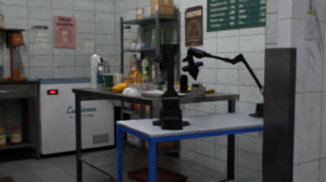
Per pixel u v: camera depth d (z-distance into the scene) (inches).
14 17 183.41
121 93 111.20
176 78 169.36
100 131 187.09
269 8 74.49
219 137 148.48
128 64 203.42
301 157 75.22
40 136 172.60
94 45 207.72
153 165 73.03
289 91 71.59
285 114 72.51
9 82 161.54
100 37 209.40
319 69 76.60
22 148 189.76
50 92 171.61
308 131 75.94
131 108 183.84
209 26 150.06
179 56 165.63
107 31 211.53
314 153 77.60
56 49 196.03
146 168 118.40
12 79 169.39
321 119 78.17
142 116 148.65
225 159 146.32
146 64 172.90
